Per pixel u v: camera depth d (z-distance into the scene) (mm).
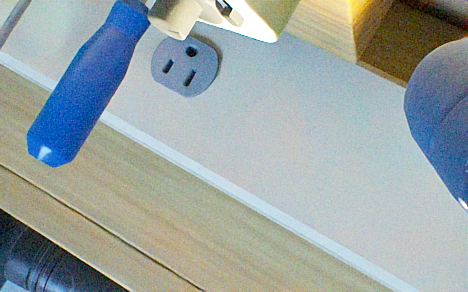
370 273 328
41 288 464
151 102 363
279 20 210
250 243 377
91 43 297
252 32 215
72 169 406
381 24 389
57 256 463
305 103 347
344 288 363
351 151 338
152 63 366
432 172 328
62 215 401
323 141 341
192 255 382
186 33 211
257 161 346
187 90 359
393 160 333
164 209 390
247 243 377
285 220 339
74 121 293
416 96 101
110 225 394
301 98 348
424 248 322
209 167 350
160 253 385
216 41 364
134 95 366
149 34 372
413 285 319
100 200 399
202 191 388
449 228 322
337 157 338
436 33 382
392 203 329
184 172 393
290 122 347
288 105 349
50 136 291
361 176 334
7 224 522
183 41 365
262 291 370
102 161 404
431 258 320
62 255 465
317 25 299
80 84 293
